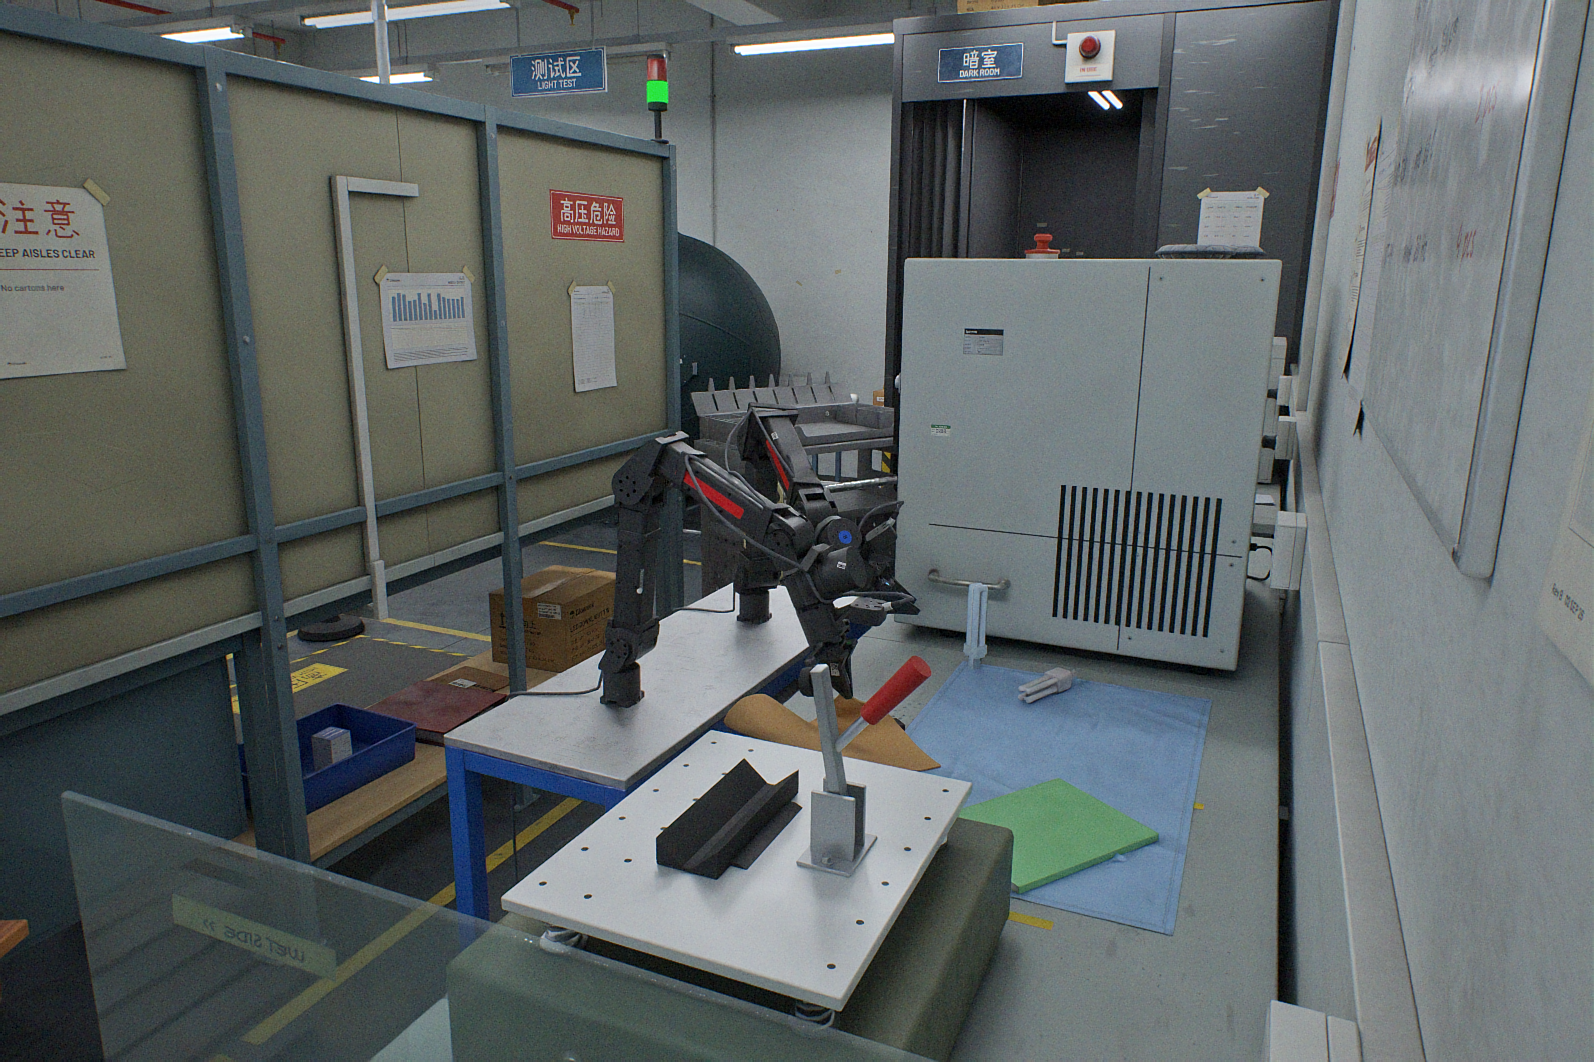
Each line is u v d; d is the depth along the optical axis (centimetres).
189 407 196.6
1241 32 373.7
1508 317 39.8
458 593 495.0
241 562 210.1
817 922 83.6
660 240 338.9
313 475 224.0
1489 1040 35.0
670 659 191.1
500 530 281.2
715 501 155.8
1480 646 42.8
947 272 184.3
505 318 270.1
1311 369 251.3
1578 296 34.4
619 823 98.3
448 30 774.8
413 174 240.8
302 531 219.9
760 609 210.3
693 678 182.3
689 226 729.2
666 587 369.8
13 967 229.0
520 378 282.6
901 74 423.8
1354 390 116.9
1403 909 53.3
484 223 262.6
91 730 193.9
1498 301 40.5
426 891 258.3
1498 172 43.1
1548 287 38.4
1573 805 29.3
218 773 219.3
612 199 312.5
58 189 171.7
